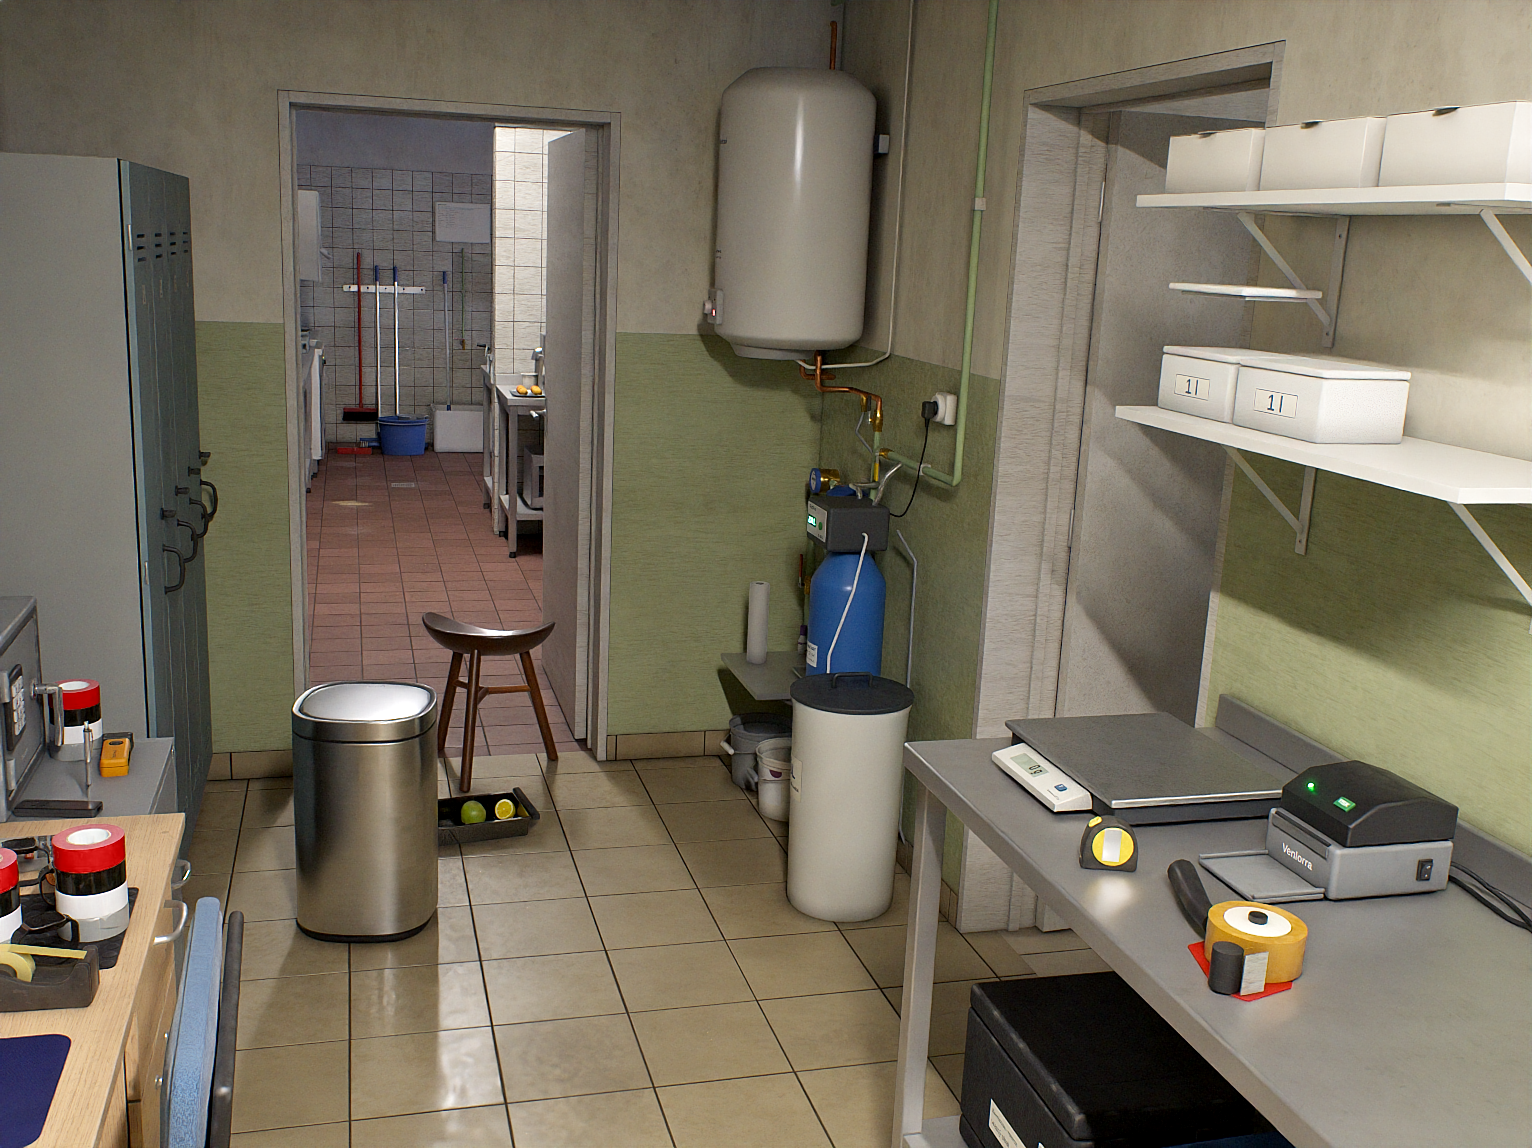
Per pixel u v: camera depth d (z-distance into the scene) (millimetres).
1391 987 1662
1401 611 2133
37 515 3028
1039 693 3609
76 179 2905
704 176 4480
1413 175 1742
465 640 4490
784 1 4423
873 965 3537
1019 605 3553
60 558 3058
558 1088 2971
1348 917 1836
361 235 11241
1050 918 3732
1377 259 2171
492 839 4166
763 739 4571
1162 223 3383
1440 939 1787
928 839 2408
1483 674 1980
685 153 4450
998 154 3428
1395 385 1986
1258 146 2054
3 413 2967
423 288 11436
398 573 7294
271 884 3825
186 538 3827
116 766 2617
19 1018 1750
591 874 3970
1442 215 2041
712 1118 2894
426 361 11580
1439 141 1698
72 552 3062
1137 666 3642
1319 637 2316
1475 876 1922
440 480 10016
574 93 4327
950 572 3744
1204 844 2045
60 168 2893
